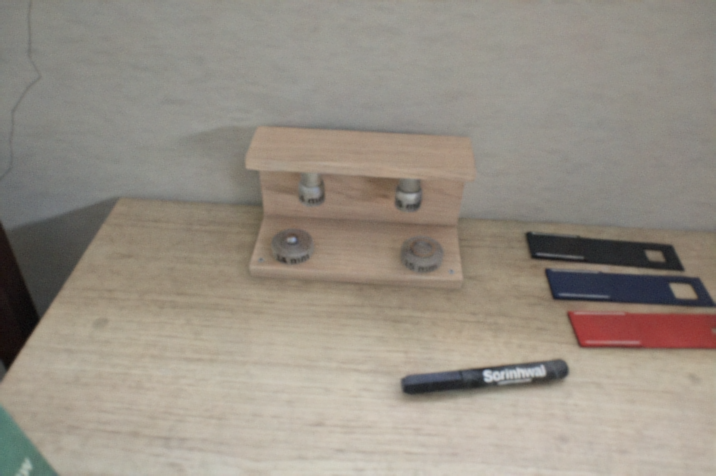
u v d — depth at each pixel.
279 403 0.413
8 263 0.567
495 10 0.448
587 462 0.384
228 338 0.458
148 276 0.509
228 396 0.416
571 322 0.477
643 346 0.458
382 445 0.390
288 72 0.495
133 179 0.589
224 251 0.537
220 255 0.533
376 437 0.394
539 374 0.424
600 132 0.516
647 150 0.526
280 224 0.549
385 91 0.502
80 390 0.417
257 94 0.512
